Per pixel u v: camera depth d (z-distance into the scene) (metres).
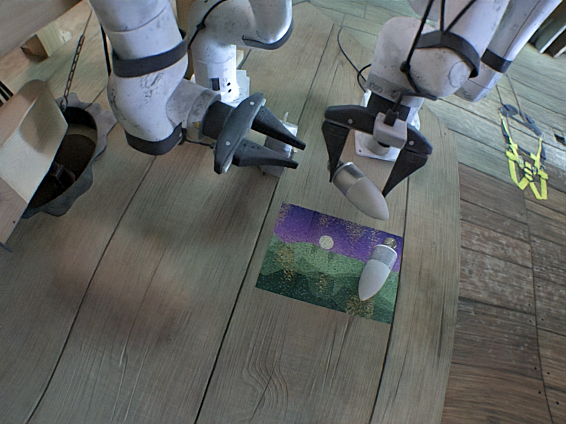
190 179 0.592
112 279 0.485
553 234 1.355
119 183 0.574
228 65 0.523
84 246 0.506
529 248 1.296
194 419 0.394
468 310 1.126
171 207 0.560
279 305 0.494
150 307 0.471
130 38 0.273
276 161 0.448
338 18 2.111
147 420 0.382
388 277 0.531
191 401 0.407
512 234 1.328
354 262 0.540
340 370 0.450
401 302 0.511
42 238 0.501
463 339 1.064
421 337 0.482
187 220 0.551
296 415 0.411
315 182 0.614
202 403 0.409
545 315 1.125
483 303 1.147
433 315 0.502
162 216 0.550
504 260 1.255
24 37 0.213
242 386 0.427
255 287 0.505
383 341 0.476
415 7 0.322
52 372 0.393
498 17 0.258
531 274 1.224
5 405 0.363
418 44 0.291
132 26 0.259
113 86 0.315
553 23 2.345
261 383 0.432
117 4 0.228
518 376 0.990
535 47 2.507
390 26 0.323
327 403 0.423
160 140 0.402
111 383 0.401
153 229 0.536
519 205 1.421
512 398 0.947
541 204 1.449
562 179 1.573
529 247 1.299
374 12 2.258
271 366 0.446
